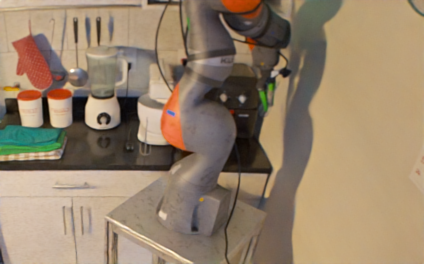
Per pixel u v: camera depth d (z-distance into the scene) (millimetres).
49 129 2025
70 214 2030
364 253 1091
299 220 1529
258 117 1964
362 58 1039
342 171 1204
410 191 881
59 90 2021
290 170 1605
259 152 1873
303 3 1372
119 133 2009
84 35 1963
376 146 1015
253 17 1122
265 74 1466
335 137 1237
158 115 1805
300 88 1475
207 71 1160
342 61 1153
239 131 1902
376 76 982
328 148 1288
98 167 1809
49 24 1929
